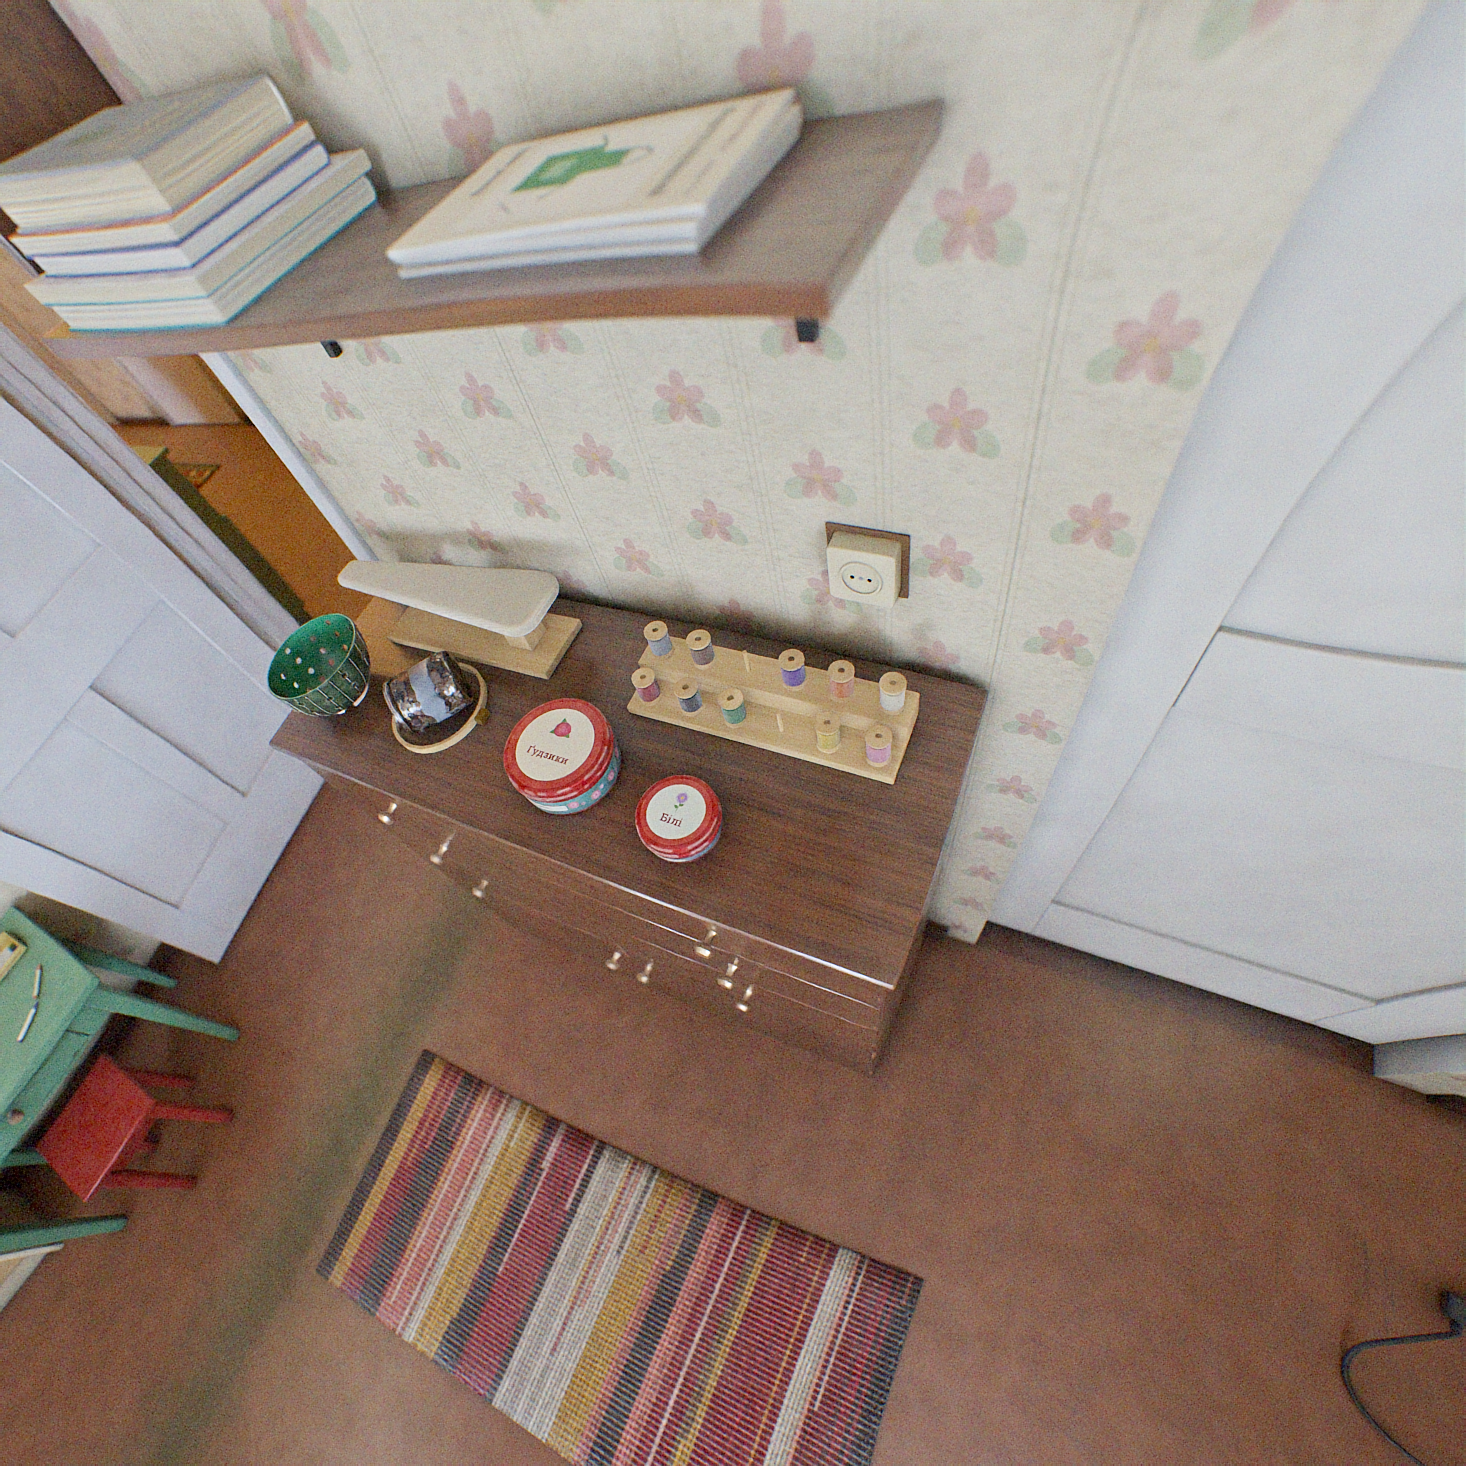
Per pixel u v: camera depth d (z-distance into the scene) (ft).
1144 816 3.266
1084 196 1.240
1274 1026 4.297
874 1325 4.074
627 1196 4.841
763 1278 4.371
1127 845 3.548
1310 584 1.897
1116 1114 4.319
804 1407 3.938
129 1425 4.821
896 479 2.050
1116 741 2.863
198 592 5.652
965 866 4.104
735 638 3.008
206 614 5.776
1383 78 1.159
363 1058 5.863
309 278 1.589
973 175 1.284
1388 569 1.771
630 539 2.875
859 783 2.550
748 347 1.865
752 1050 5.173
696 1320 4.329
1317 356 1.439
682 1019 5.413
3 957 5.058
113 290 1.668
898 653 2.762
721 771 2.712
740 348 1.879
